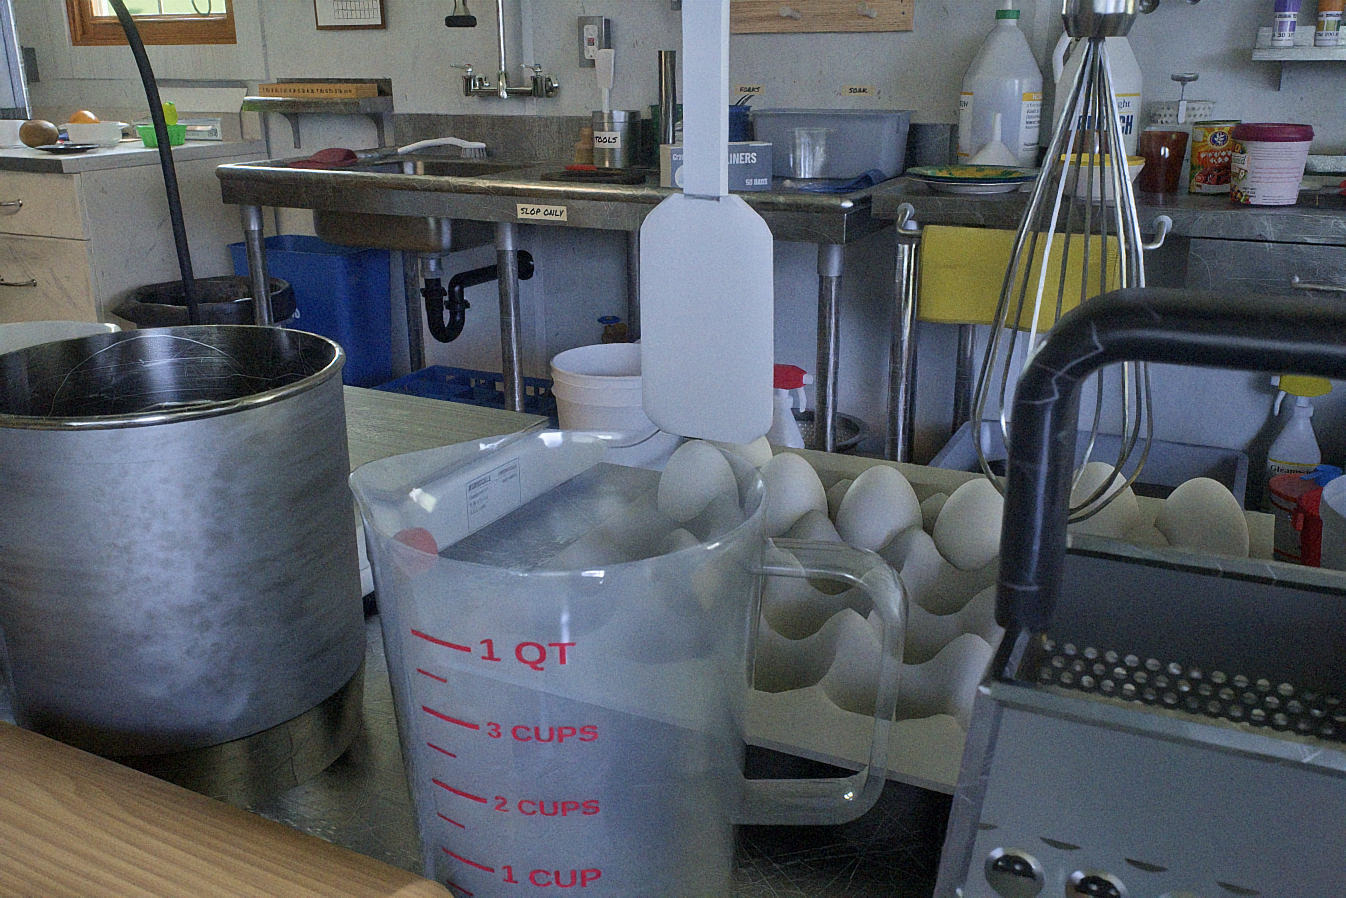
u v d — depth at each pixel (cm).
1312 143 224.6
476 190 232.3
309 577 42.3
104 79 362.3
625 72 284.0
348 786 44.1
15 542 38.7
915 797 43.2
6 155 292.0
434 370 317.7
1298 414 227.6
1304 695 20.0
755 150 223.8
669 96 253.2
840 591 56.7
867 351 276.4
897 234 205.1
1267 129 178.1
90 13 360.5
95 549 38.2
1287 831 14.8
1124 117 222.1
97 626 39.1
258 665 41.3
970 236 190.8
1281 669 20.0
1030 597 17.4
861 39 256.9
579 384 240.6
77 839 32.9
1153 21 230.8
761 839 41.0
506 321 242.1
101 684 39.8
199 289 310.7
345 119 325.4
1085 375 16.3
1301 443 228.1
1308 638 19.6
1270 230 176.6
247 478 39.5
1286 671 20.0
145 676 39.7
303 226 343.1
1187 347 15.5
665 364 43.8
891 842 40.7
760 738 41.1
